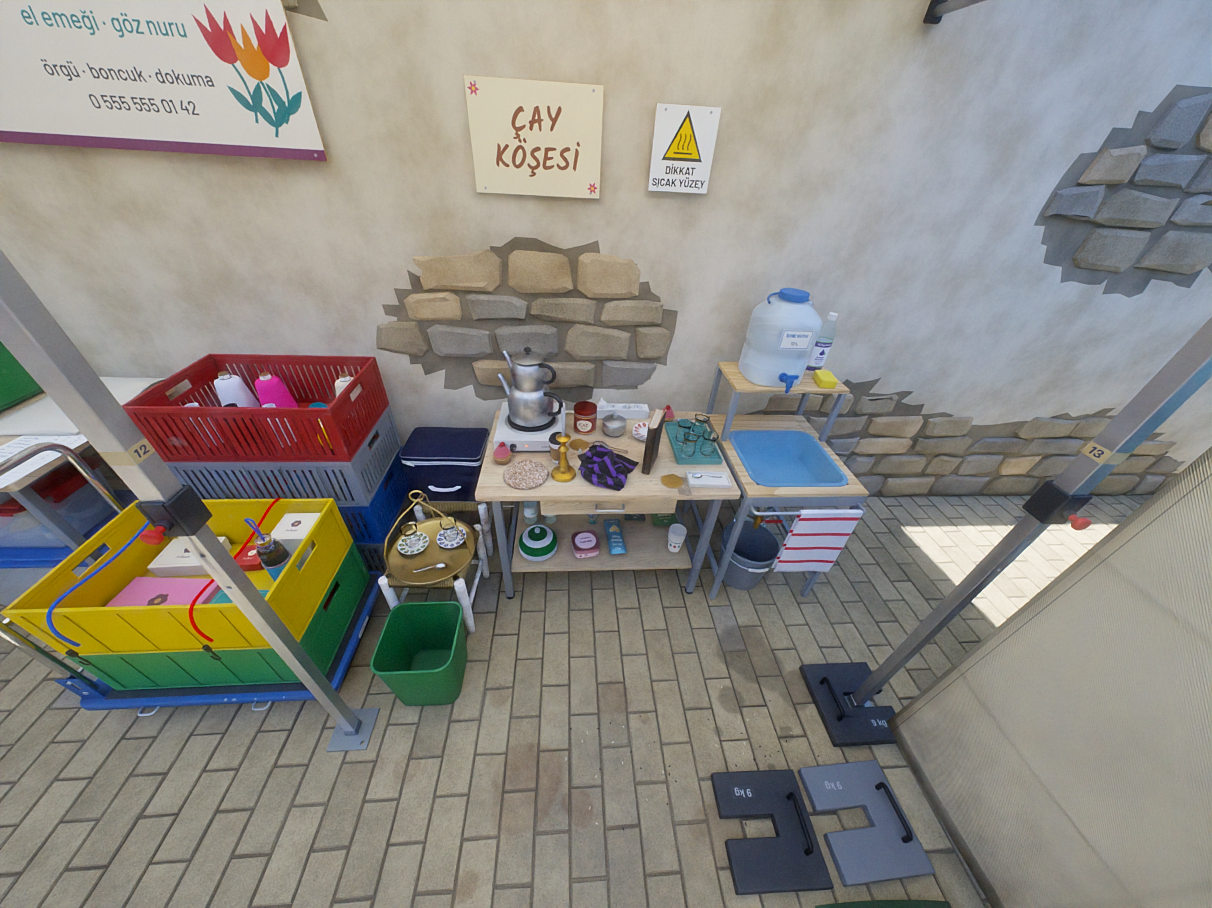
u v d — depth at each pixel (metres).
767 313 1.429
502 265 1.511
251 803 1.183
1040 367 1.916
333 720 1.358
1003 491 2.406
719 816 1.203
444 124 1.244
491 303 1.573
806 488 1.452
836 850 1.140
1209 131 1.387
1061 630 0.866
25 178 1.264
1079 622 0.835
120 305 1.496
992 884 1.018
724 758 1.331
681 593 1.815
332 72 1.165
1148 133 1.391
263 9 1.066
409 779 1.244
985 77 1.261
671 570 1.906
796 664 1.583
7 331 0.512
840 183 1.405
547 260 1.494
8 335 0.515
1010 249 1.583
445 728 1.355
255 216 1.362
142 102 1.158
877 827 1.184
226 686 1.290
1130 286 1.707
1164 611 0.718
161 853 1.095
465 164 1.304
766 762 1.324
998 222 1.522
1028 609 0.927
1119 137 1.392
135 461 0.642
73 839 1.109
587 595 1.779
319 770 1.251
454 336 1.640
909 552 2.066
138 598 1.228
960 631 1.731
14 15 1.047
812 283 1.604
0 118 1.161
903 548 2.092
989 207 1.490
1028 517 0.906
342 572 1.425
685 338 1.705
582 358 1.741
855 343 1.781
